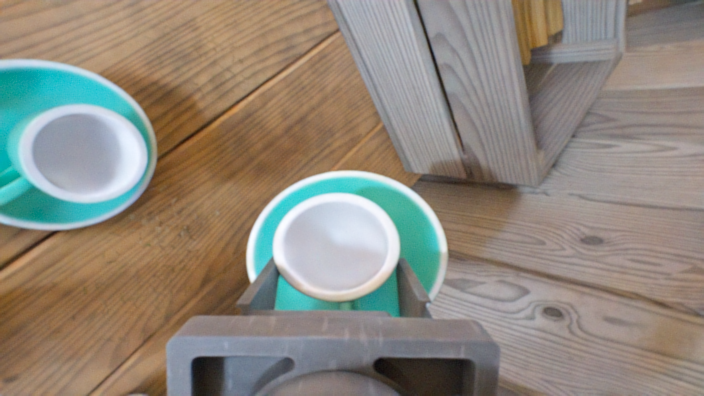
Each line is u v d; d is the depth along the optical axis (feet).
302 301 0.894
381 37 1.433
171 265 1.234
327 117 1.546
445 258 0.846
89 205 1.011
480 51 1.286
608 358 1.217
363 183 0.909
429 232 0.872
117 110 1.010
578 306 1.359
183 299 1.284
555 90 1.953
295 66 1.406
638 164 1.727
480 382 0.464
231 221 1.345
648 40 2.389
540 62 2.155
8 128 0.895
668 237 1.441
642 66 2.225
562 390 1.193
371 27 1.422
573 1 1.935
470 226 1.769
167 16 1.091
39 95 0.919
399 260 0.778
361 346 0.457
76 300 1.074
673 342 1.199
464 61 1.342
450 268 1.637
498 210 1.786
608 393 1.154
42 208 0.951
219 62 1.214
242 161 1.329
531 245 1.596
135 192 1.050
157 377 1.280
